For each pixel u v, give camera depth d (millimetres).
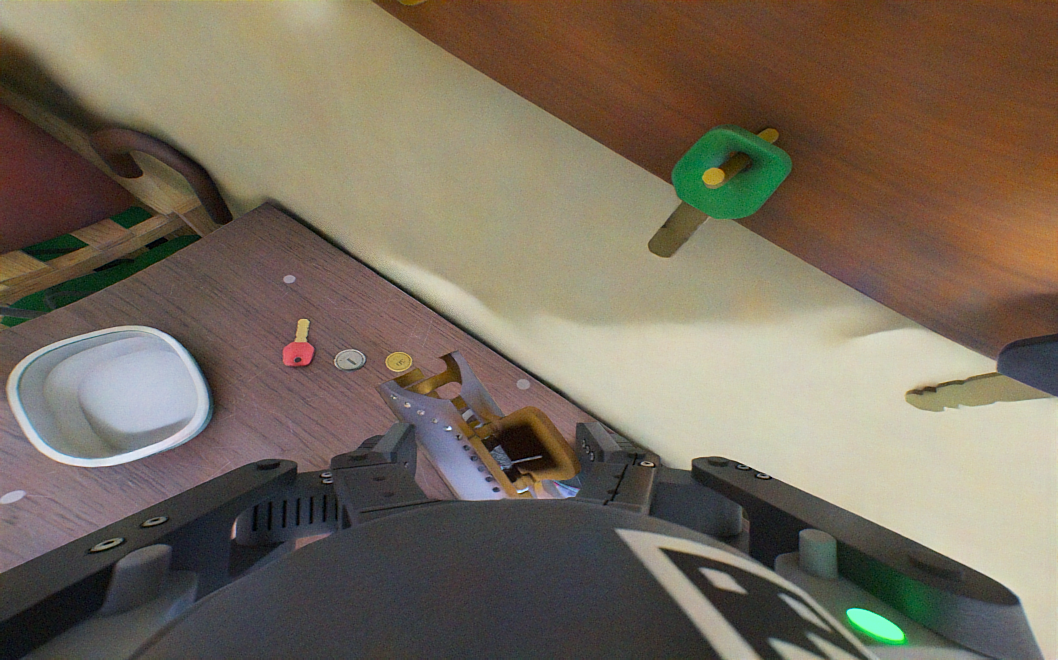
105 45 414
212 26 285
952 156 108
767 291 192
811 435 263
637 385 346
